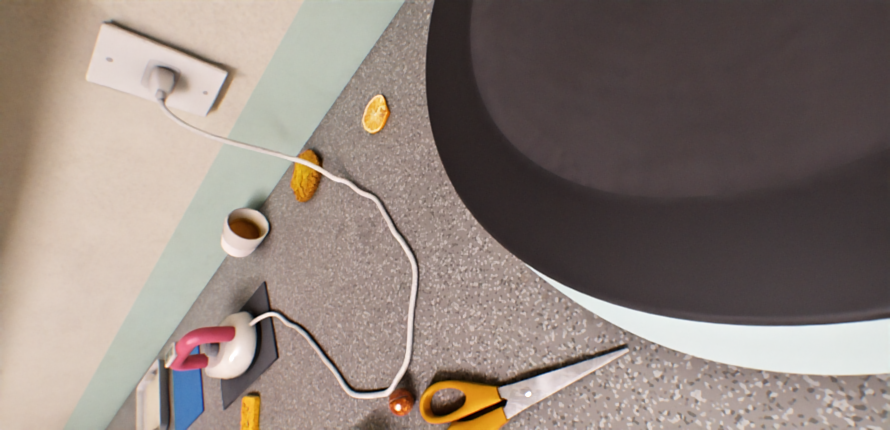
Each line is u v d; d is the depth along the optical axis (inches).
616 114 6.44
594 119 6.68
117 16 16.56
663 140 5.92
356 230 20.13
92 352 35.10
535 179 7.31
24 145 19.26
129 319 33.27
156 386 37.01
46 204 22.16
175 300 33.52
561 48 7.29
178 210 25.94
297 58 20.80
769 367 7.65
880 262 4.40
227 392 26.99
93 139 20.25
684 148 5.72
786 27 5.13
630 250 6.11
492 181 8.05
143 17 16.92
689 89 5.78
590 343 11.68
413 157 18.04
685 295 5.62
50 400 38.94
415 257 17.04
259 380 24.60
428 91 9.88
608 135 6.48
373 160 20.02
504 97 8.01
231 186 25.97
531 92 7.59
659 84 6.07
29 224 22.76
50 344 32.07
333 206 21.86
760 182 5.08
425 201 17.12
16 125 18.43
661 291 5.82
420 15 19.17
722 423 9.40
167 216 26.00
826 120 4.75
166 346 37.46
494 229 7.97
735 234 5.24
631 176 6.15
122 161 21.78
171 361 23.52
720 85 5.53
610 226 6.32
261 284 25.92
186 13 17.38
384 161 19.42
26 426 41.30
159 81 17.66
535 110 7.48
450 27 9.51
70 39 16.59
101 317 31.72
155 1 16.63
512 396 12.74
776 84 5.12
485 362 13.98
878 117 4.46
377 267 18.62
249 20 18.52
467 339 14.63
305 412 20.83
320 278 21.70
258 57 20.02
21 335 29.95
